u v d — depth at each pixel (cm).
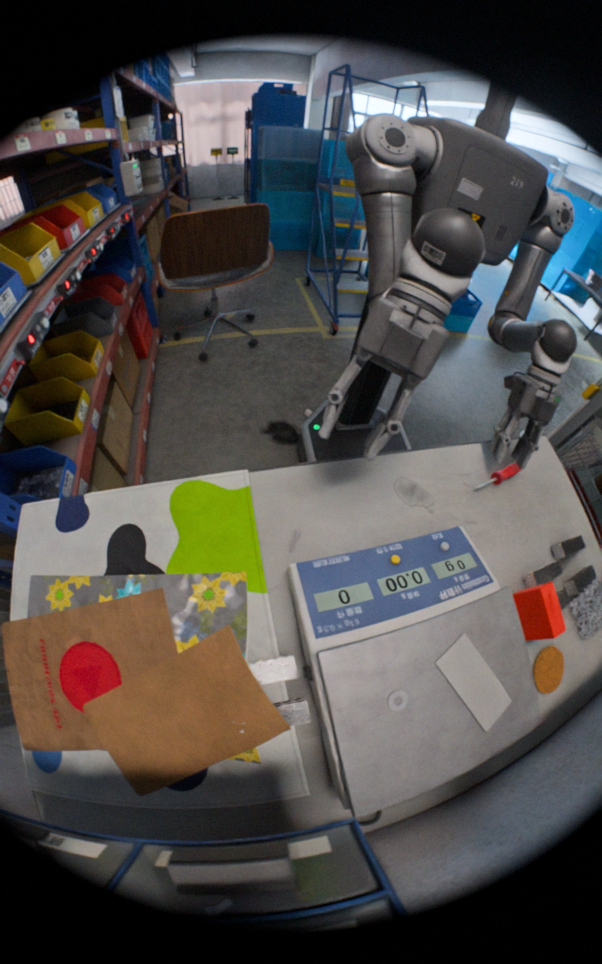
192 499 45.2
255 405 165.3
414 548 38.9
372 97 282.1
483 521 47.0
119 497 44.3
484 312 261.4
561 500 50.6
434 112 292.6
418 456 52.3
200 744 28.6
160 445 148.8
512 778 23.7
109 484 102.5
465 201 34.3
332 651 27.5
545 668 33.7
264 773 27.6
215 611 37.5
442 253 19.9
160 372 174.7
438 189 33.7
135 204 145.0
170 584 38.7
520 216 35.0
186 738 28.8
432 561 37.2
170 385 169.5
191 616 36.9
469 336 227.9
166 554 40.8
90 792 22.3
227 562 41.1
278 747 29.6
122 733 27.7
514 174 27.1
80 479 73.0
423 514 46.9
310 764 28.7
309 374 180.5
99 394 89.2
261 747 29.4
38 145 29.0
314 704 32.8
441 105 273.6
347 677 26.3
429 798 25.5
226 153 364.8
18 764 36.0
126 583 38.0
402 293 23.5
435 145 26.3
